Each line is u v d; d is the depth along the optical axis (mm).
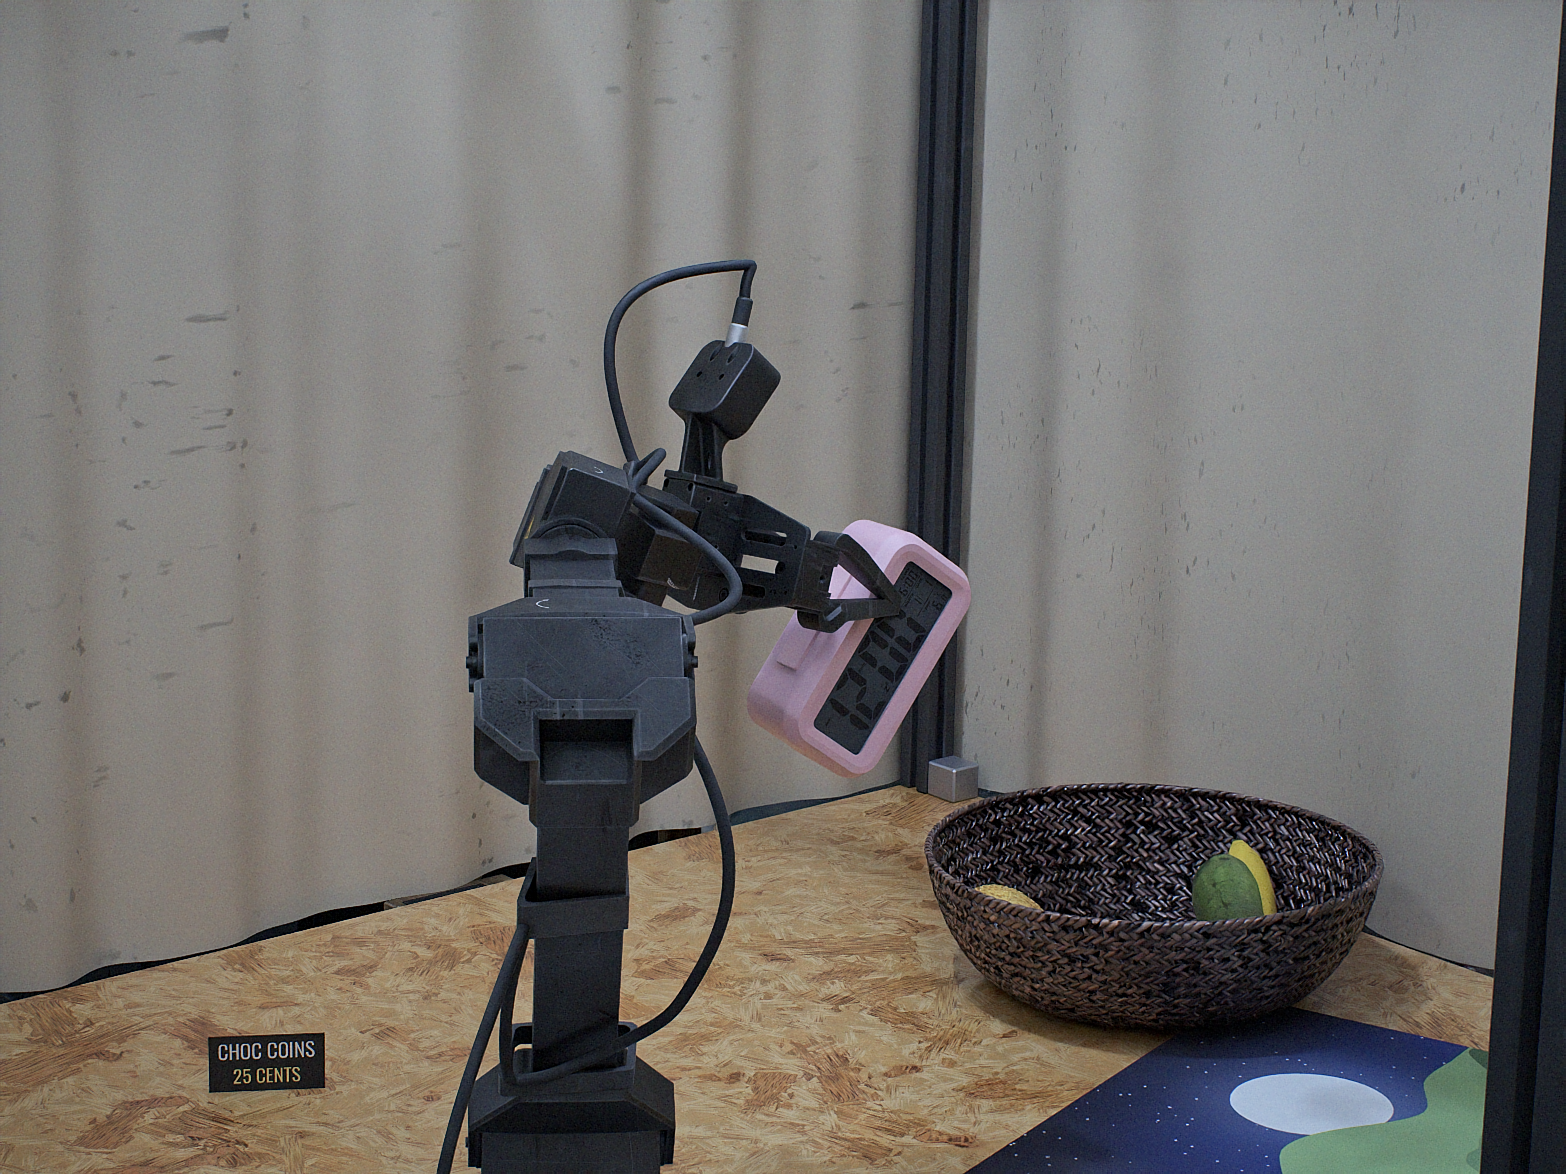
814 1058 2394
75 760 2471
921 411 2868
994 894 2530
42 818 2457
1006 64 2811
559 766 1668
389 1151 2238
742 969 2547
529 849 2752
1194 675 2734
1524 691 1130
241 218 2467
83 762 2480
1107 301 2764
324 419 2556
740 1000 2491
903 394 2882
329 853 2636
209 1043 2312
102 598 2469
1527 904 1142
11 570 2411
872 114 2804
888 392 2871
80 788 2481
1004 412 2869
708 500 2039
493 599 2682
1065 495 2813
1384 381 2573
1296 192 2617
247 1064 2319
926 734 2917
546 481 1946
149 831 2519
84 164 2393
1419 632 2567
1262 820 2627
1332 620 2655
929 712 2913
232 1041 2314
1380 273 2564
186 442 2471
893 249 2845
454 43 2549
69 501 2429
